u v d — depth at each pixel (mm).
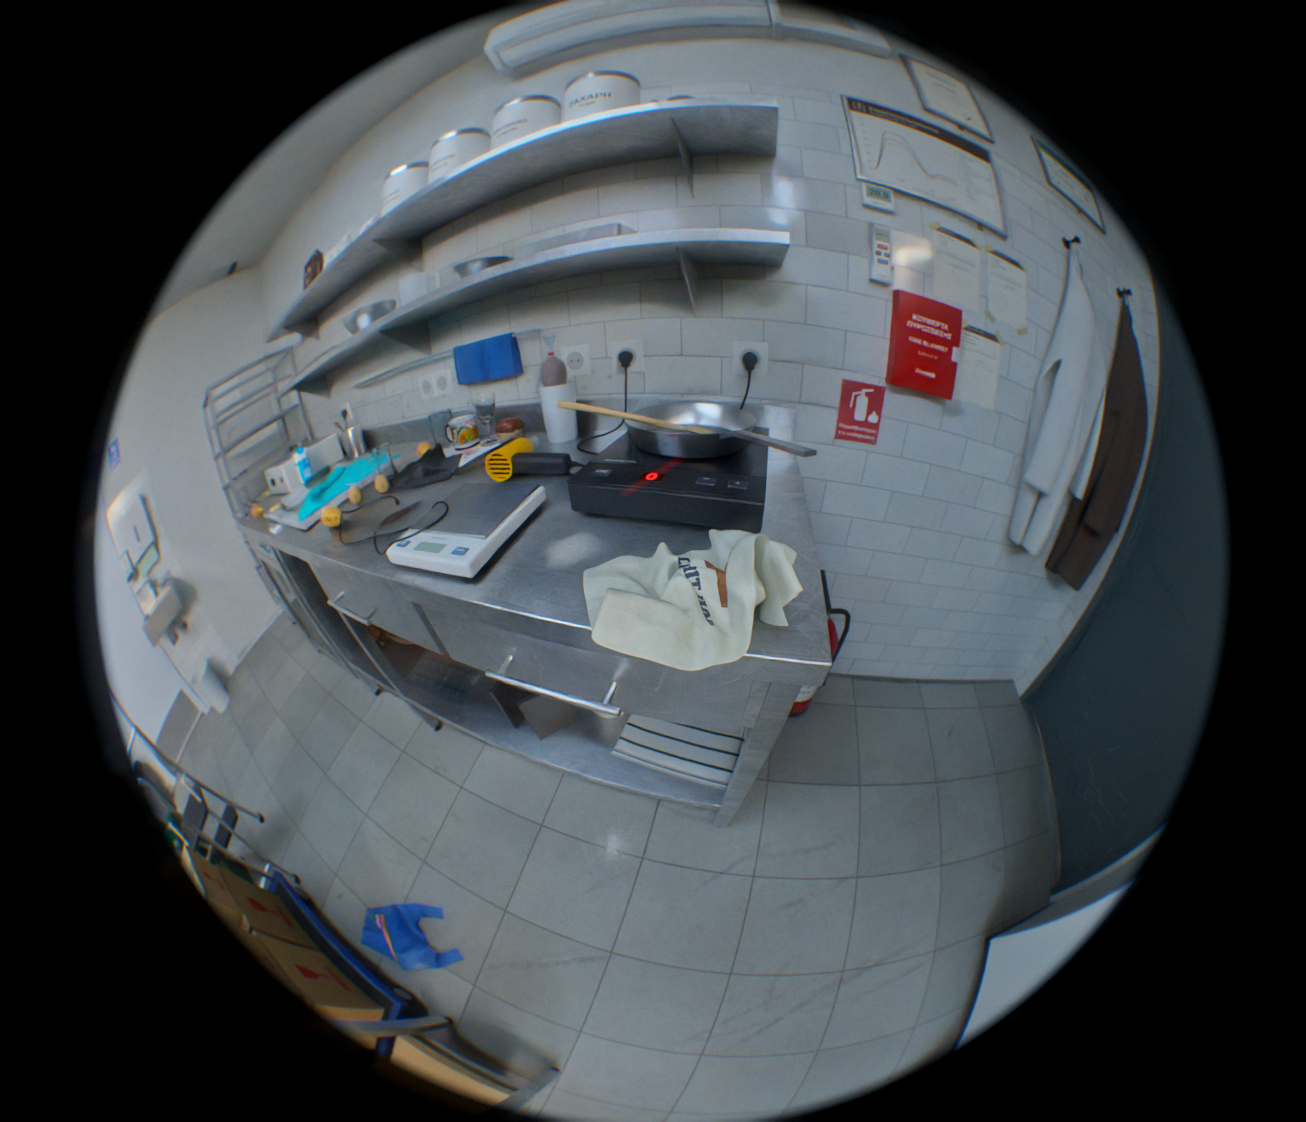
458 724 903
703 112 268
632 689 437
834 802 887
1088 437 451
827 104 251
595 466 561
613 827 882
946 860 597
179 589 614
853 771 964
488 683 1037
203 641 806
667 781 795
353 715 1093
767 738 473
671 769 818
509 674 511
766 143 362
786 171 442
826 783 948
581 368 865
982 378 583
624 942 574
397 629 568
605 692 459
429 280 752
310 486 841
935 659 1143
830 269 577
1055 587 789
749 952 527
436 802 876
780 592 361
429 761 1001
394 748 1014
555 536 511
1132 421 273
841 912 577
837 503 920
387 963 295
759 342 735
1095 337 267
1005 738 877
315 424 1238
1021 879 367
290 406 1152
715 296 692
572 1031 284
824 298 626
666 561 405
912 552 931
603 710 404
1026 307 401
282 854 420
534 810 911
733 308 700
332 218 516
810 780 966
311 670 1242
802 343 707
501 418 898
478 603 398
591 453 785
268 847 396
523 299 775
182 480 583
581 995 408
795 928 568
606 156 445
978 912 369
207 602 878
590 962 510
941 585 960
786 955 498
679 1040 275
